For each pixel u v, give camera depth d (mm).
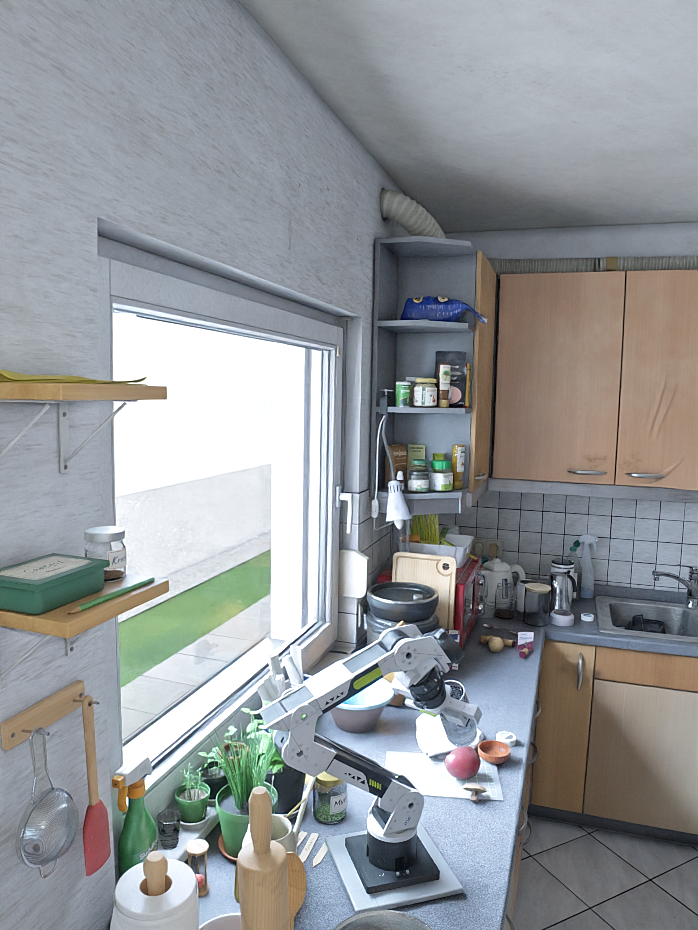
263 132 1401
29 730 828
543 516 3100
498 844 1304
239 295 1489
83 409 932
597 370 2667
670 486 2613
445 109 1756
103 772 1008
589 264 2804
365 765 1160
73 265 895
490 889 1177
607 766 2547
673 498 2620
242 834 1221
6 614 741
